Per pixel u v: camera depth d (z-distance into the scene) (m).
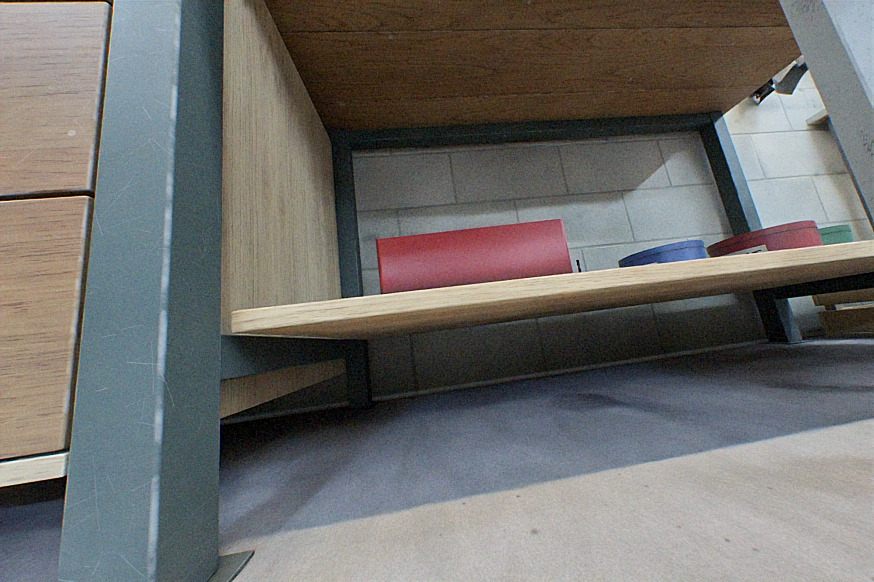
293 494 0.289
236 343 0.239
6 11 0.199
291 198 0.484
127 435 0.157
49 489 0.398
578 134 0.903
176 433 0.169
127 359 0.164
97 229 0.176
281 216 0.439
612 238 0.889
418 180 0.871
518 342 0.801
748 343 0.860
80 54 0.198
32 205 0.176
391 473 0.307
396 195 0.855
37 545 0.256
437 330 0.733
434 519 0.218
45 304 0.166
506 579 0.157
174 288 0.180
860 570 0.136
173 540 0.160
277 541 0.216
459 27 0.580
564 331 0.819
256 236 0.363
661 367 0.698
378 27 0.561
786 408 0.343
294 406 0.721
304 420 0.628
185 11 0.219
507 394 0.622
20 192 0.177
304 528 0.228
